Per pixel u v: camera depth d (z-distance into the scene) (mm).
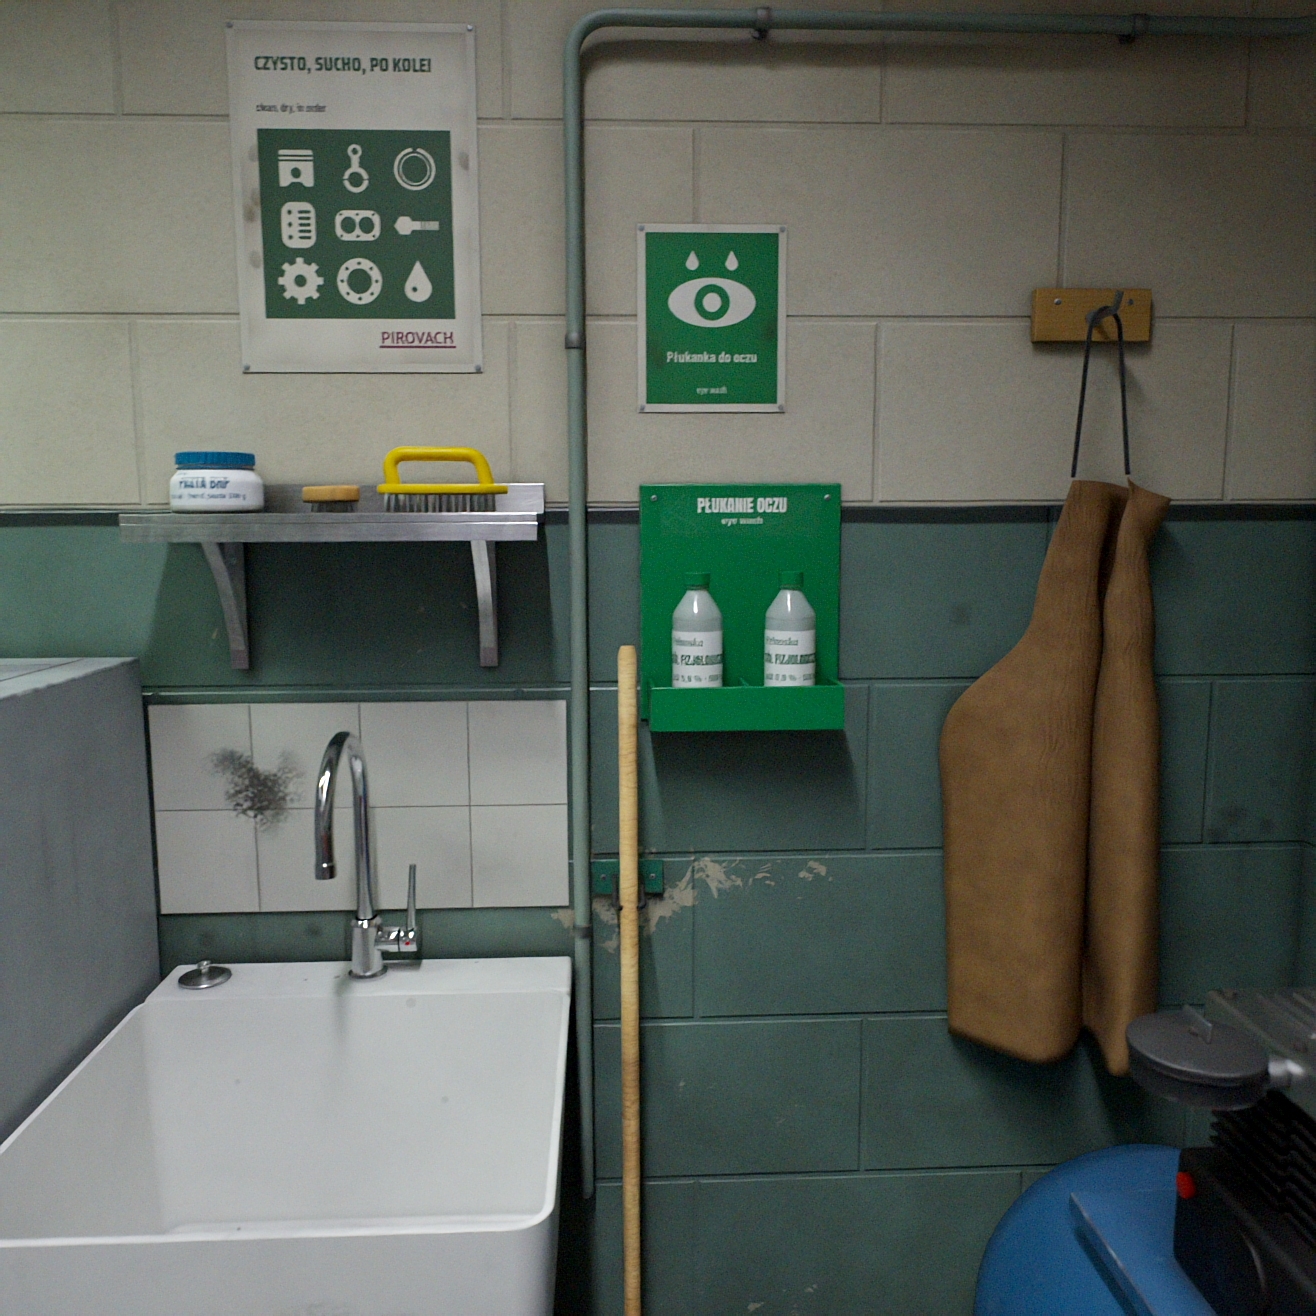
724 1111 1593
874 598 1508
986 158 1441
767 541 1484
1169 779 1560
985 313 1466
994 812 1491
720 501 1474
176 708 1479
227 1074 1411
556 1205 1146
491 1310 958
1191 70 1439
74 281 1409
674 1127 1593
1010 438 1489
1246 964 1601
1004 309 1467
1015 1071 1606
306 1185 1425
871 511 1493
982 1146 1619
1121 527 1438
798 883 1555
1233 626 1536
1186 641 1536
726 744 1524
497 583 1482
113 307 1415
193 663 1477
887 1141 1611
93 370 1423
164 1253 933
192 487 1308
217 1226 1420
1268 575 1529
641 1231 1611
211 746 1488
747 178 1430
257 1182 1422
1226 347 1487
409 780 1506
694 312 1446
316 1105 1419
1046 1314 1280
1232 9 1431
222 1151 1417
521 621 1490
